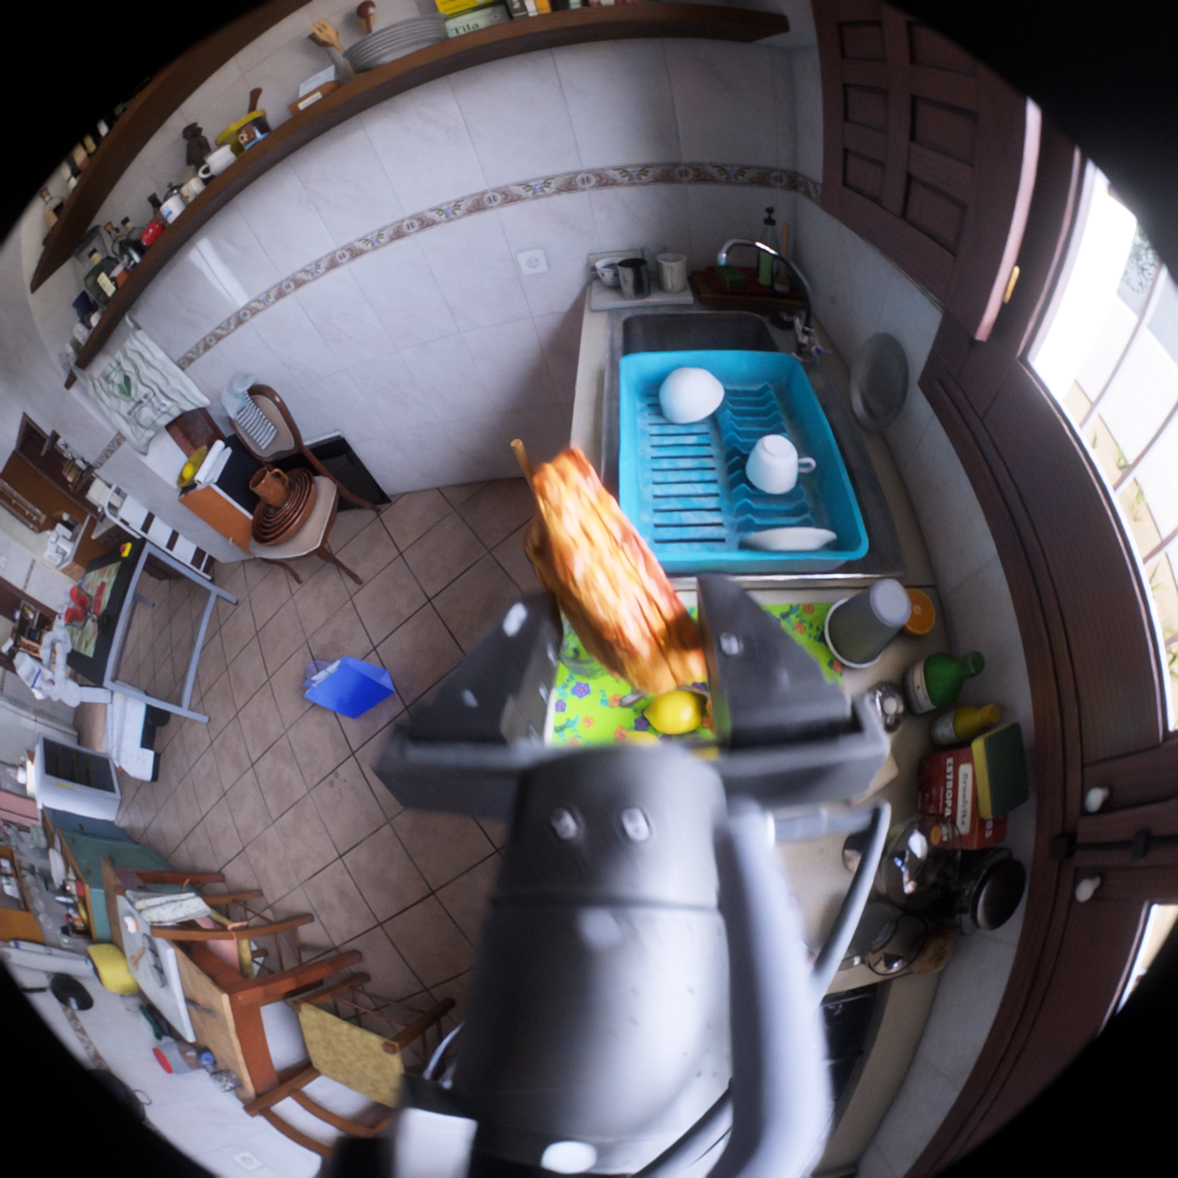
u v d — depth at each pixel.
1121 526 0.132
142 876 0.881
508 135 0.579
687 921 0.059
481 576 1.764
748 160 0.584
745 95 0.396
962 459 0.388
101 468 1.187
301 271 0.881
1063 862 0.145
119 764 1.447
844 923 0.053
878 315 0.533
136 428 0.982
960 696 0.439
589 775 0.086
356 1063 0.640
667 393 0.679
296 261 0.840
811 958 0.315
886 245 0.332
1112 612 0.148
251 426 1.368
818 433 0.593
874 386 0.632
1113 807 0.103
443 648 1.665
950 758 0.353
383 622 1.776
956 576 0.460
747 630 0.139
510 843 0.083
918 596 0.487
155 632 2.261
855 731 0.101
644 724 0.536
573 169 0.684
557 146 0.617
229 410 1.235
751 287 0.865
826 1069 0.263
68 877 0.560
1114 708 0.134
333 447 1.700
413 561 1.874
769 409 0.667
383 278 0.977
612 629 0.164
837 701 0.098
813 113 0.345
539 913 0.062
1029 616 0.280
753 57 0.273
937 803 0.357
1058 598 0.231
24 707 1.470
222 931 0.798
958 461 0.420
